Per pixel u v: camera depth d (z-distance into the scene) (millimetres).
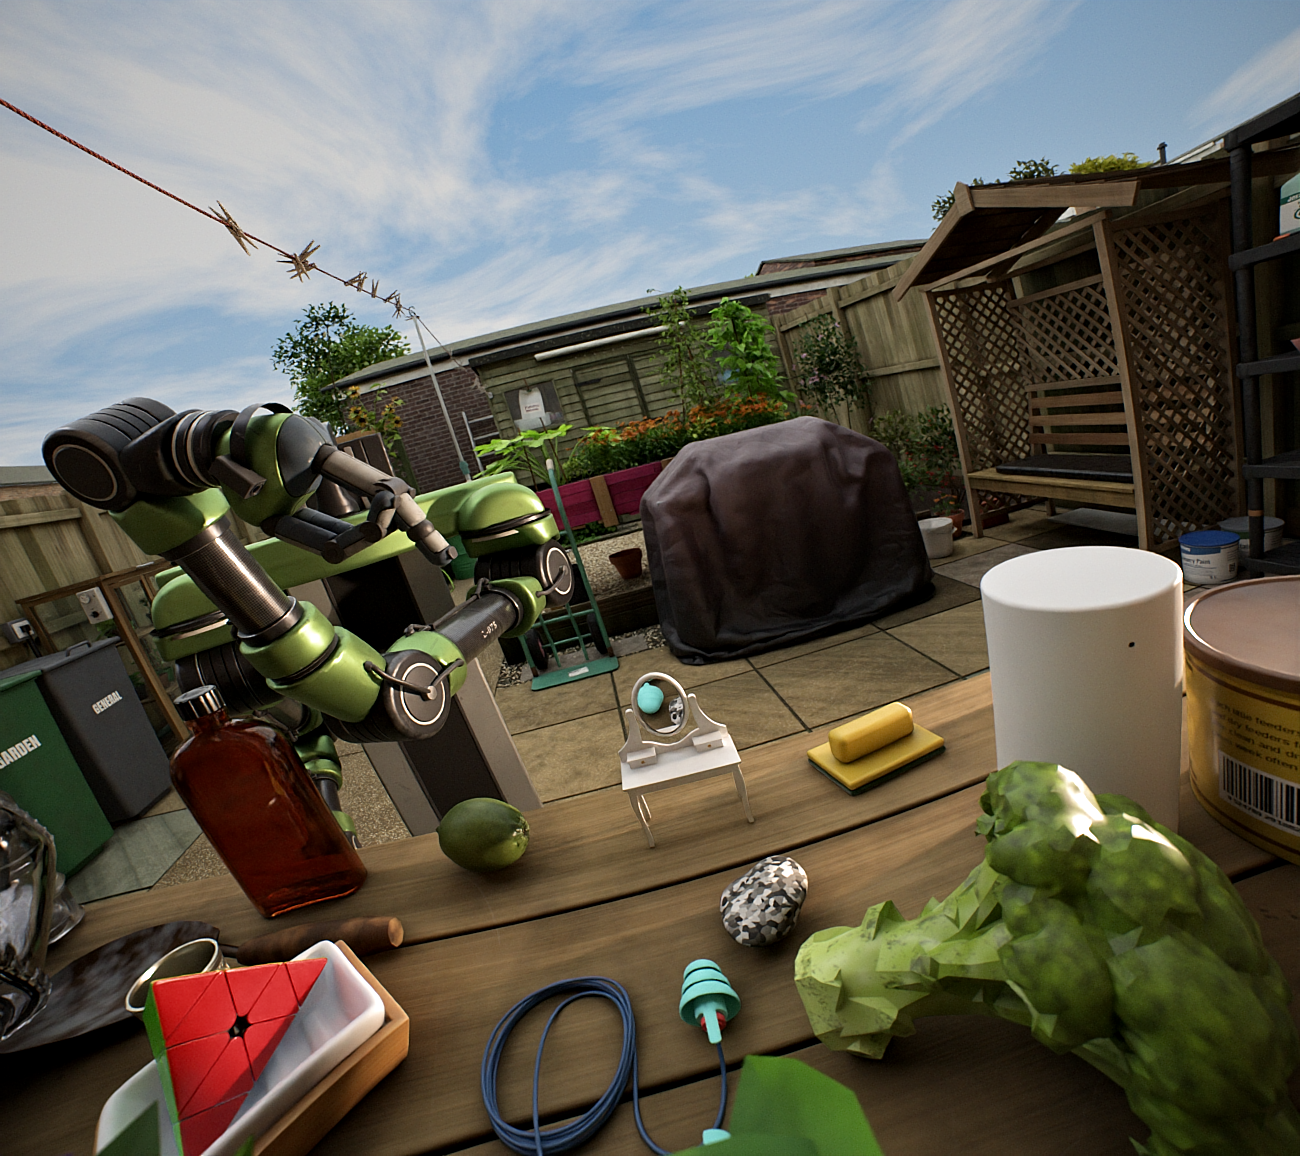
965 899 222
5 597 2635
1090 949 162
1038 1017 163
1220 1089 140
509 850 415
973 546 3493
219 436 360
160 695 2810
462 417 9223
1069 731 266
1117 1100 197
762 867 342
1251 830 274
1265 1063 141
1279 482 2308
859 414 6310
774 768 488
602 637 3198
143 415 377
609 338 7180
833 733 450
